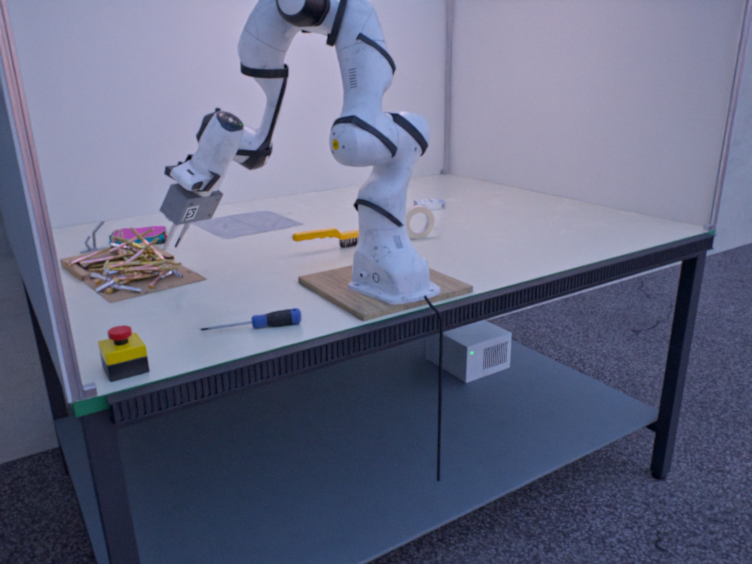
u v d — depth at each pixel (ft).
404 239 4.694
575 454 6.526
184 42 7.189
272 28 4.628
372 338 4.222
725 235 15.457
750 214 15.804
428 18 8.814
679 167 6.537
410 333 4.392
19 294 7.483
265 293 4.883
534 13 7.718
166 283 5.142
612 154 7.184
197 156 4.905
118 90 6.961
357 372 8.340
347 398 7.707
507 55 8.222
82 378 3.625
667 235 6.167
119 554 3.806
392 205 4.567
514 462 6.421
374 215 4.586
